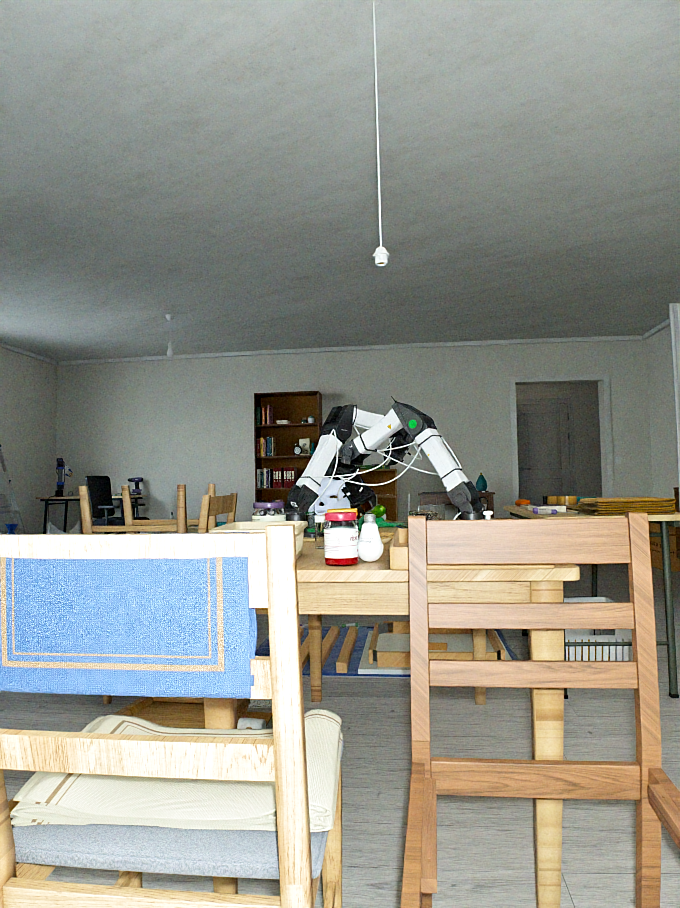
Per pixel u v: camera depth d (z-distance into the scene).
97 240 4.050
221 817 0.791
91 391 7.926
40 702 2.519
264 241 4.165
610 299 5.660
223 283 5.030
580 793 0.999
